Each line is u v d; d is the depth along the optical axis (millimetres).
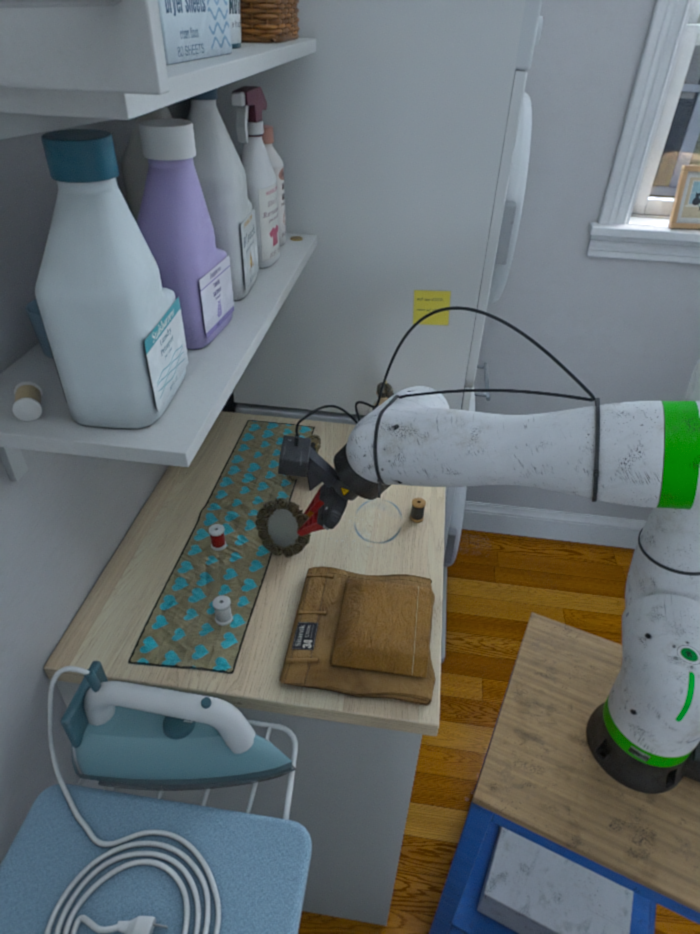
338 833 1153
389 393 1238
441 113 1072
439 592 1059
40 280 570
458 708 1864
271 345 1395
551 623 1220
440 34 1004
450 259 1222
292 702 887
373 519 1203
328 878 1296
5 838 878
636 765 945
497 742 1021
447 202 1158
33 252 801
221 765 786
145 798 779
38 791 951
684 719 850
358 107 1084
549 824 921
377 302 1297
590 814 934
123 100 436
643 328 1908
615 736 957
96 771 788
